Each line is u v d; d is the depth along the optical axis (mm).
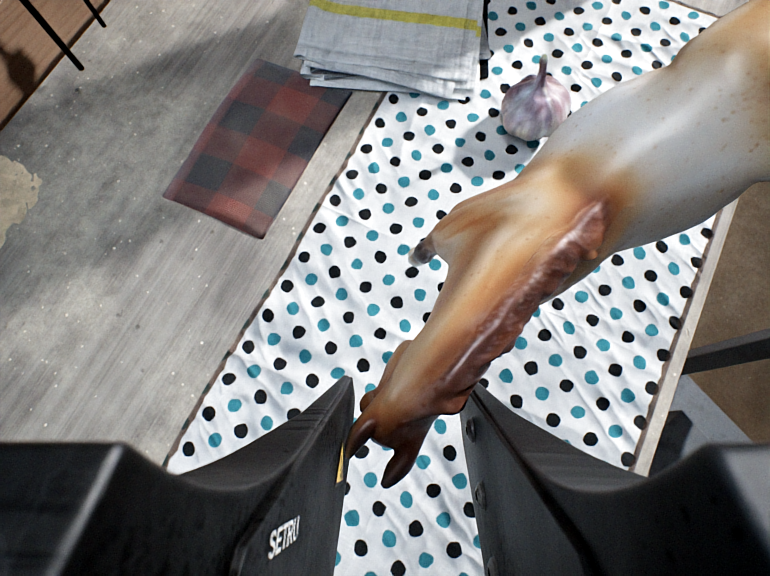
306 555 88
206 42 466
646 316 382
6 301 394
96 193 421
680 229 150
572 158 143
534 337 378
